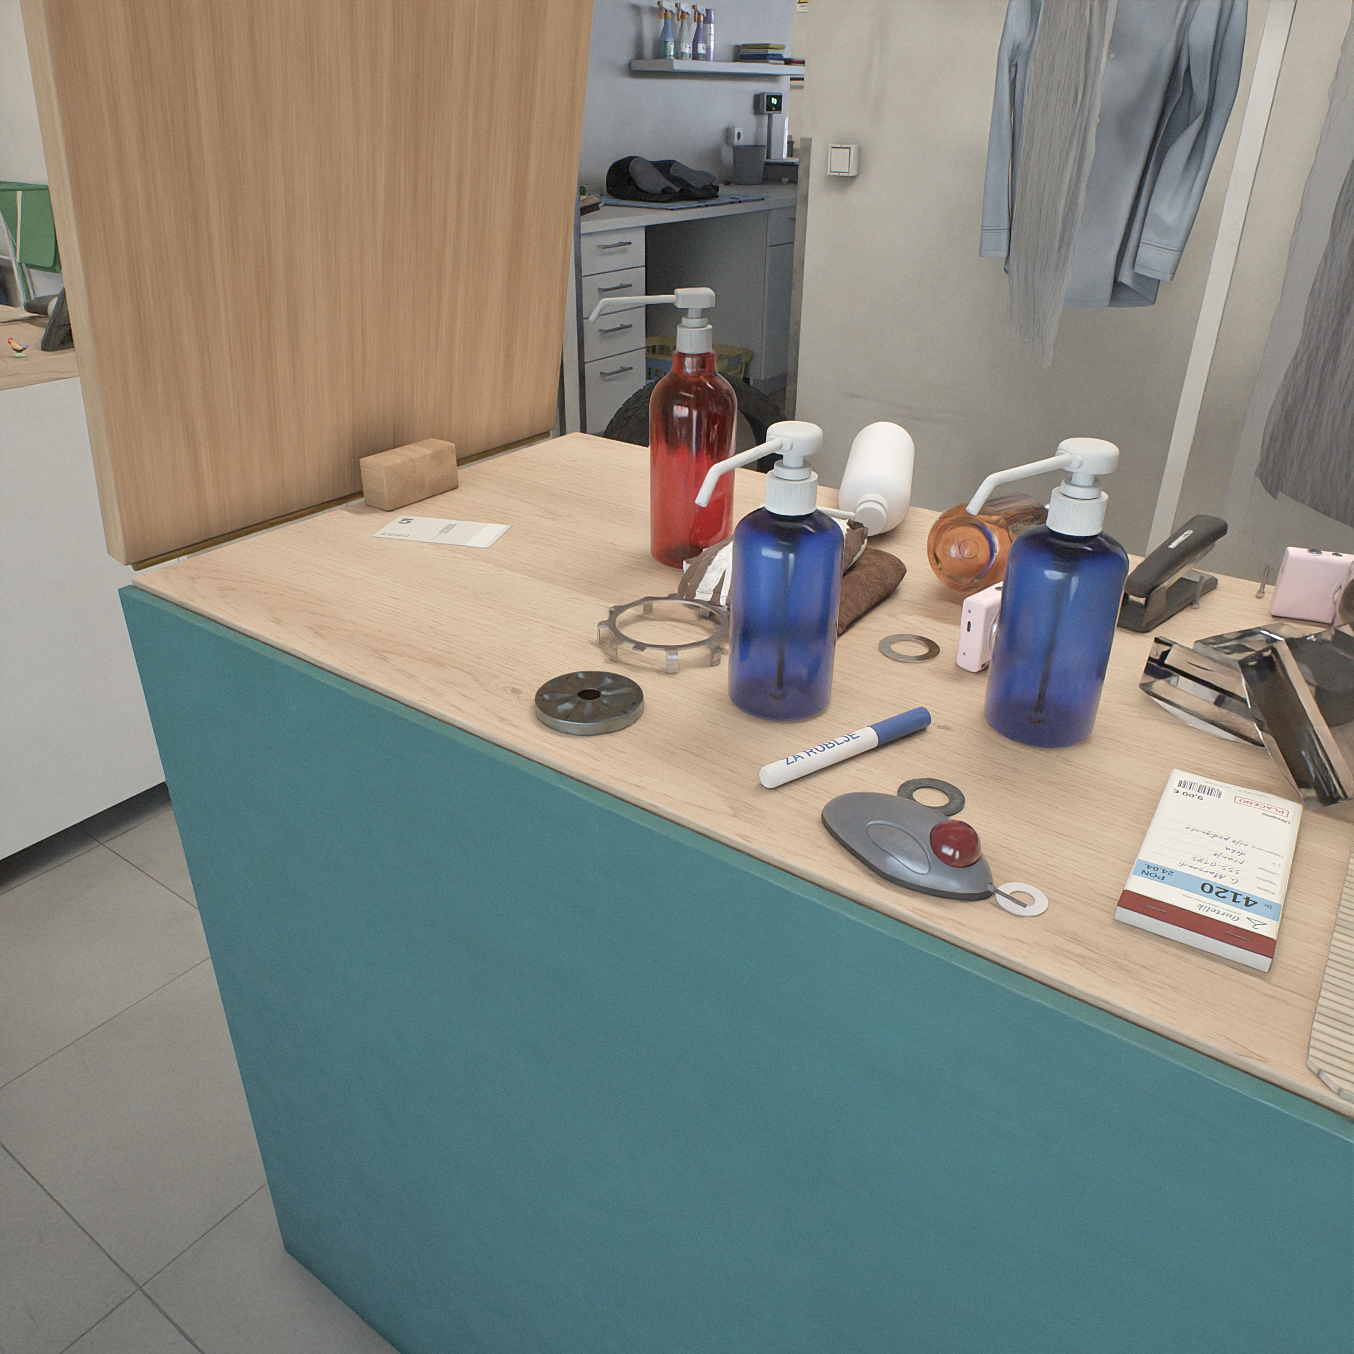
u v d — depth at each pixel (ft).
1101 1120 1.751
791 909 1.989
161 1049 5.476
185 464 3.231
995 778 2.263
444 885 2.677
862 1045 2.014
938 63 9.025
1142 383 9.027
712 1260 2.600
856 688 2.602
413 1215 3.580
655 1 16.049
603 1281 2.968
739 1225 2.476
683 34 16.032
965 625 2.644
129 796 6.844
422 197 3.502
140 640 3.164
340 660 2.703
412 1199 3.534
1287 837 2.039
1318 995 1.722
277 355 3.323
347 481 3.774
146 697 3.287
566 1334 3.232
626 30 15.737
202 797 3.320
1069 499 2.174
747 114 18.624
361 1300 4.203
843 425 10.808
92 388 2.935
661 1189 2.615
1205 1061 1.627
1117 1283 1.863
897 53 9.186
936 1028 1.888
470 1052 2.923
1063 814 2.151
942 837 1.915
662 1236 2.694
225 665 2.916
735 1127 2.343
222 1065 5.390
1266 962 1.758
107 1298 4.346
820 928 1.963
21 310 6.820
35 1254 4.506
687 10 15.974
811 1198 2.280
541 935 2.507
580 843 2.288
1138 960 1.788
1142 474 9.300
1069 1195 1.852
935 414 10.196
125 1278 4.419
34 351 5.842
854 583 2.950
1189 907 1.857
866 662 2.722
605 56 15.546
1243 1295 1.716
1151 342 8.869
